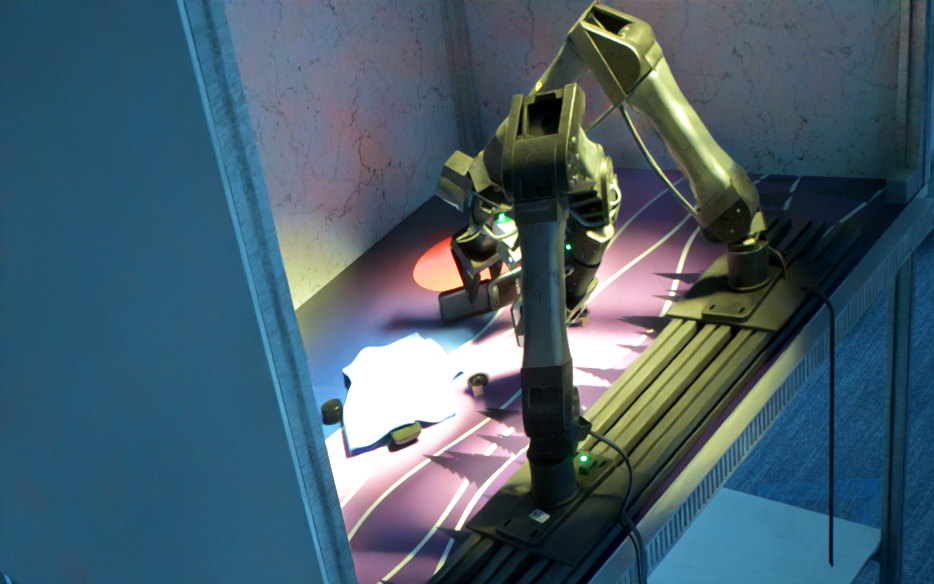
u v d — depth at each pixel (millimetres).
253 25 2181
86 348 1315
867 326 3232
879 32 1879
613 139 2365
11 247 1342
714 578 2362
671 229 2112
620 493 1518
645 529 1529
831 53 1952
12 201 1281
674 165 2285
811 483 2834
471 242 2012
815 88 2001
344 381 2110
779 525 2412
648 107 1696
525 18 2390
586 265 1698
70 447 1500
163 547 1419
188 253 1047
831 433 1773
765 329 1688
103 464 1441
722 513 2500
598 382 1821
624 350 1864
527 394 1486
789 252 1798
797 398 3101
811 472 2864
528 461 1527
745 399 1664
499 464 1748
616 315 1953
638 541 1450
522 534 1508
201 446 1210
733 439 1605
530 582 1460
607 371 1835
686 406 1626
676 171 2282
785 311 1700
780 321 1686
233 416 1126
